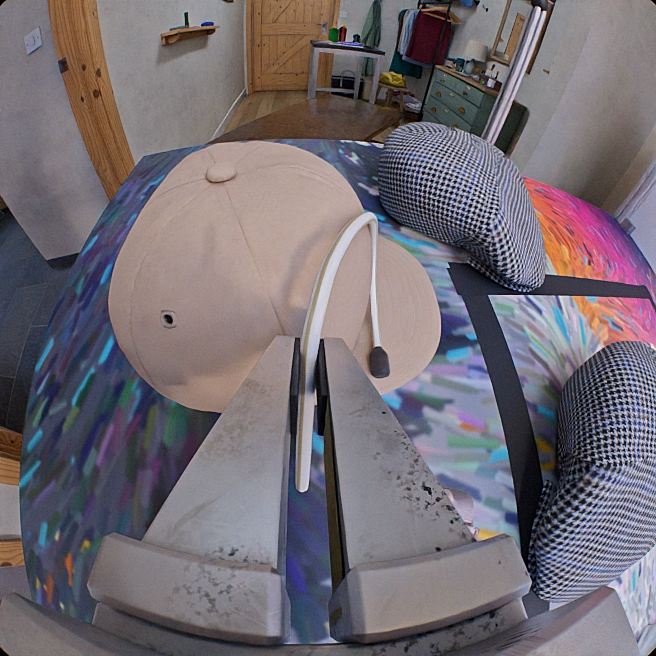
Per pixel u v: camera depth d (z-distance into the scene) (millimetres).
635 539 78
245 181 121
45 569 81
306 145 386
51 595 69
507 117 1399
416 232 295
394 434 58
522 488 165
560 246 339
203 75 1287
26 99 350
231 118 2222
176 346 114
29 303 996
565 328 252
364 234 147
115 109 565
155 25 555
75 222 947
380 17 1877
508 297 262
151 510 138
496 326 241
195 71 1143
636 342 149
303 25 2056
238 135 1063
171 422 172
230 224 107
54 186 739
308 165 132
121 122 626
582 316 267
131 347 119
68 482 131
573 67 419
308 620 112
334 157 370
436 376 210
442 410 196
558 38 695
